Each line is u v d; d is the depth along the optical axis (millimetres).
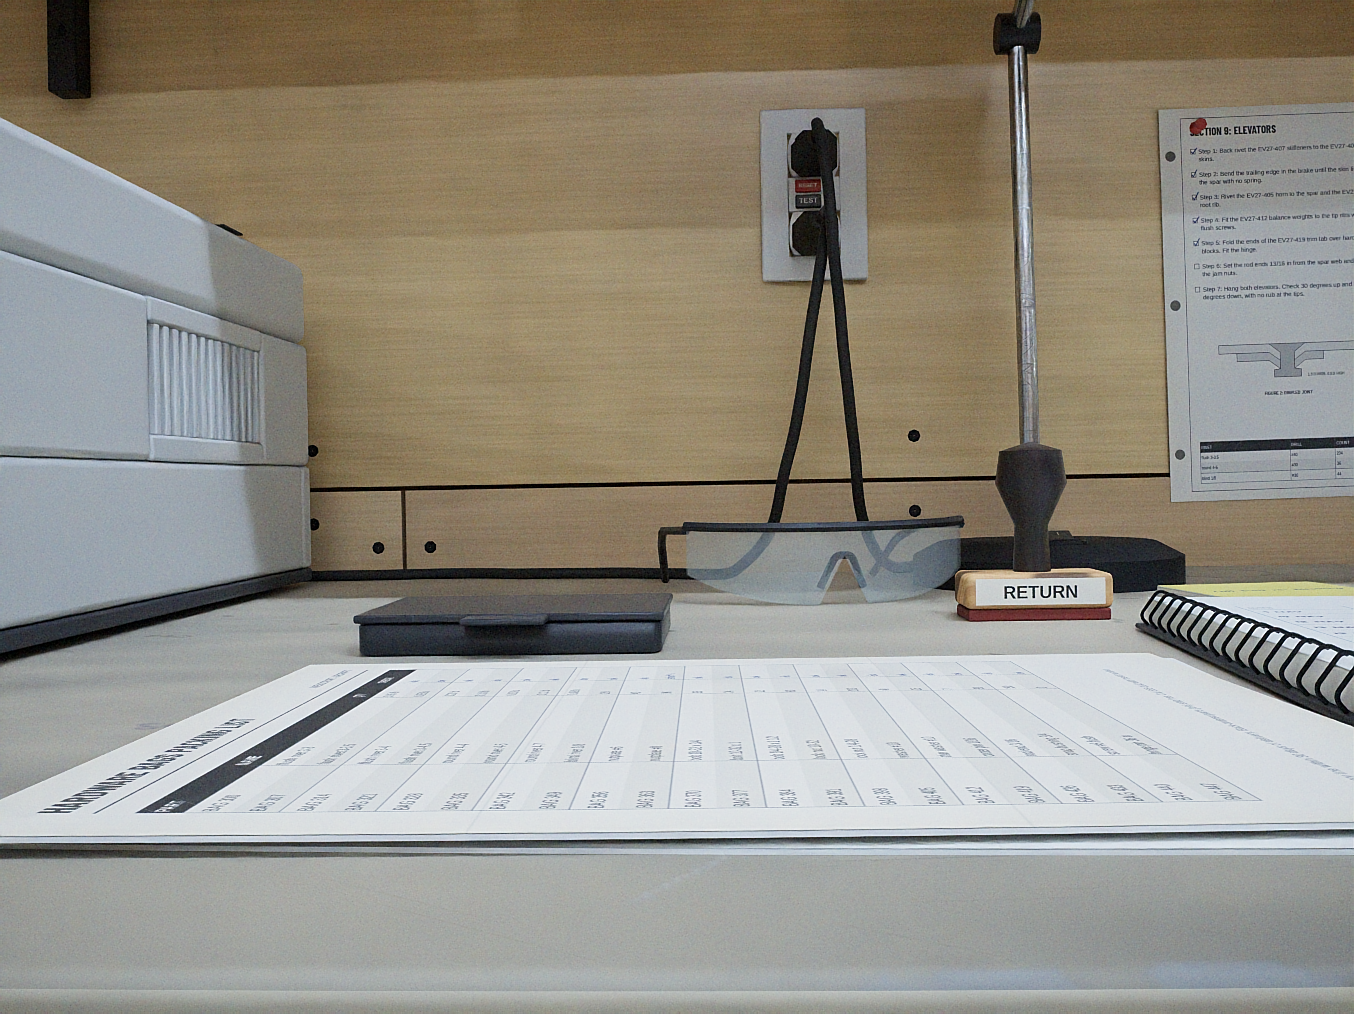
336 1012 160
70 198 506
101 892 194
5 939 174
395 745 286
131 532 555
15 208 466
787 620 557
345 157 865
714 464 857
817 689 357
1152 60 841
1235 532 843
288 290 761
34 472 477
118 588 542
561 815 221
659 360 858
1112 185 844
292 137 866
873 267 851
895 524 626
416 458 866
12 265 464
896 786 238
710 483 869
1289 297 838
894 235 850
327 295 867
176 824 219
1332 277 836
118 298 546
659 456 859
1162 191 840
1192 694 336
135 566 558
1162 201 840
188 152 869
